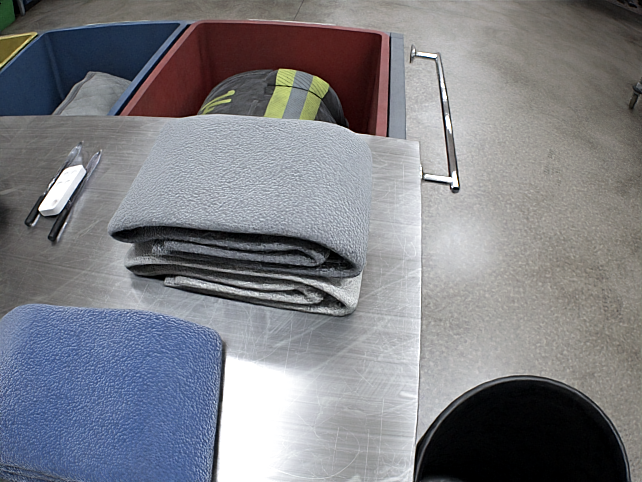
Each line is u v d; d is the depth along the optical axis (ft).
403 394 1.326
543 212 6.004
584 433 2.299
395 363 1.389
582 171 6.644
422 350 4.691
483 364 4.593
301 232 1.232
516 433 2.789
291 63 3.772
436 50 8.773
